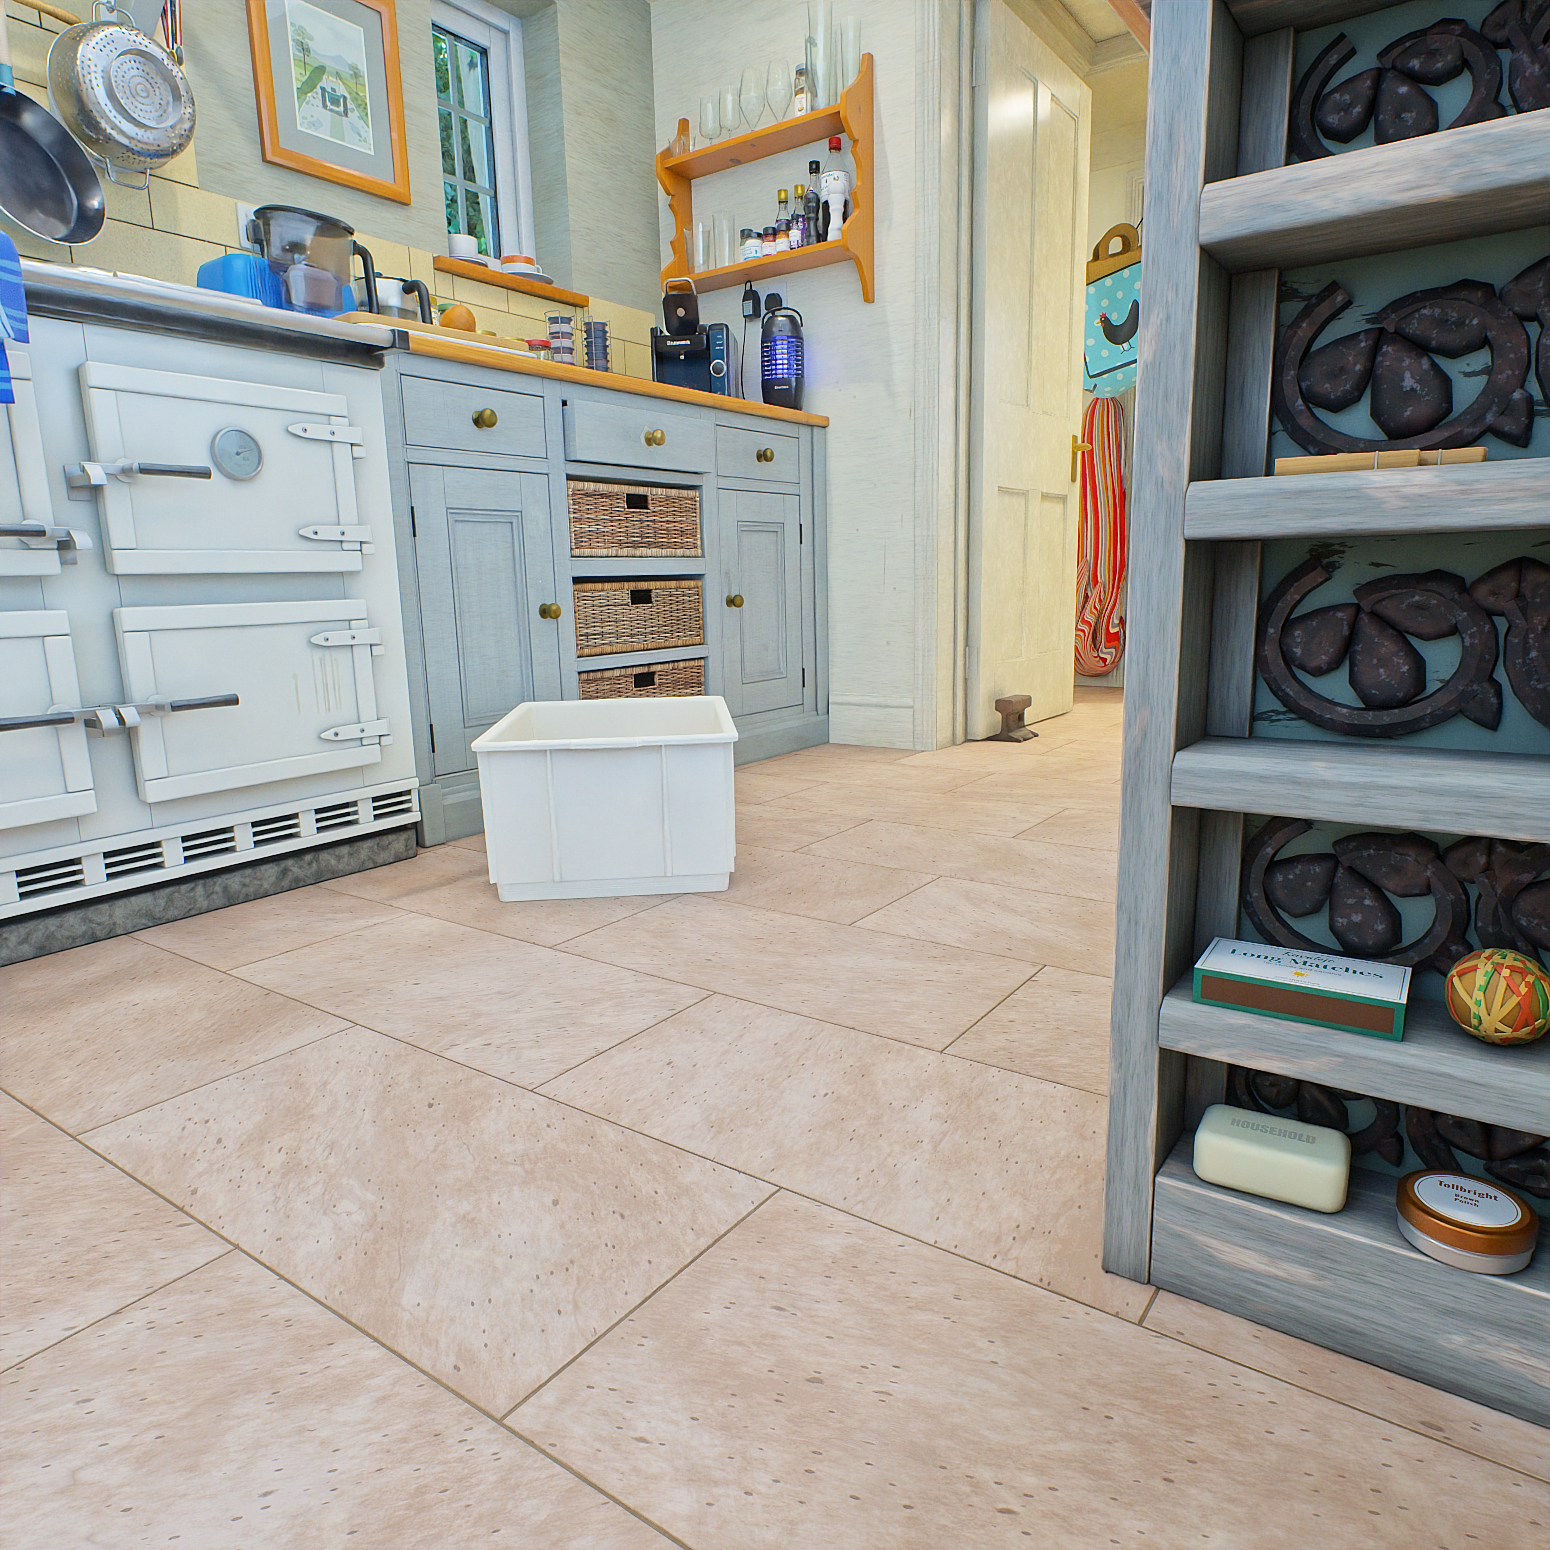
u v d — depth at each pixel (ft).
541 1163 2.995
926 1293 2.415
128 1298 2.465
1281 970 2.209
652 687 8.344
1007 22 9.242
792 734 9.849
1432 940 2.189
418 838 6.629
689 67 10.079
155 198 6.810
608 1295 2.435
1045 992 4.117
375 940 4.915
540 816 5.370
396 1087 3.470
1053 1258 2.526
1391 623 2.138
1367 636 2.159
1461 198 1.761
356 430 5.629
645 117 10.302
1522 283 1.928
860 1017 3.927
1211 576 2.291
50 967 4.666
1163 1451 1.967
